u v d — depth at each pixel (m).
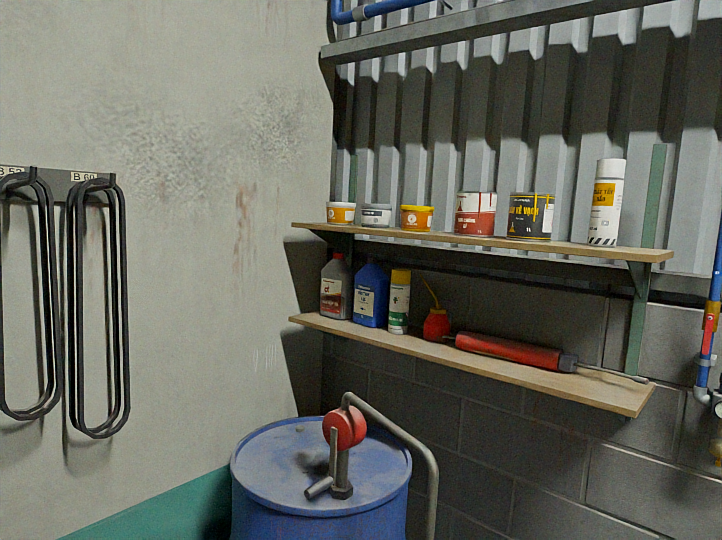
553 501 1.436
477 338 1.391
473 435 1.595
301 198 1.821
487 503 1.576
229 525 1.747
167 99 1.377
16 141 1.114
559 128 1.452
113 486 1.395
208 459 1.641
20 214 1.138
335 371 1.980
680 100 1.271
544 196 1.223
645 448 1.271
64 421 1.271
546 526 1.455
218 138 1.519
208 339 1.582
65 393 1.264
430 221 1.491
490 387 1.543
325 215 1.931
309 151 1.822
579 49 1.422
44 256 1.130
